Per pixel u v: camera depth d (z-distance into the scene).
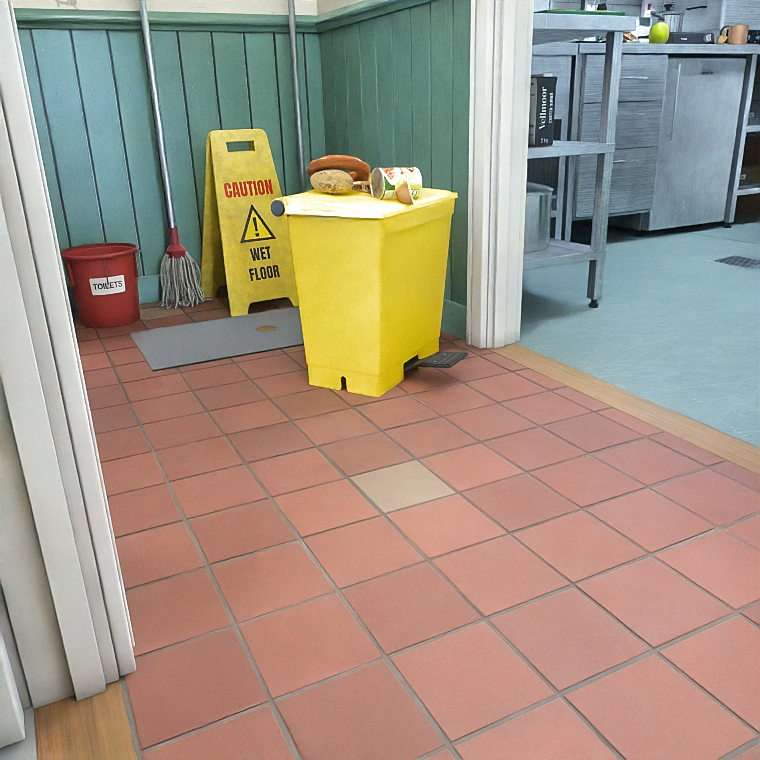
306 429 1.599
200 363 2.042
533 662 0.911
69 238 2.550
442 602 1.026
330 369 1.806
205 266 2.699
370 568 1.107
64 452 0.784
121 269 2.368
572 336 2.169
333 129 2.762
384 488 1.339
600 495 1.291
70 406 0.776
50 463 0.769
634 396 1.715
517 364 1.952
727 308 2.403
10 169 0.679
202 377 1.934
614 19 2.112
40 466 0.765
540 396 1.736
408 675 0.897
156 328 2.370
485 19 1.778
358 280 1.663
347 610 1.017
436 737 0.808
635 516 1.222
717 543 1.142
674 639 0.945
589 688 0.868
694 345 2.055
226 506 1.295
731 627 0.961
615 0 3.848
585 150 2.230
